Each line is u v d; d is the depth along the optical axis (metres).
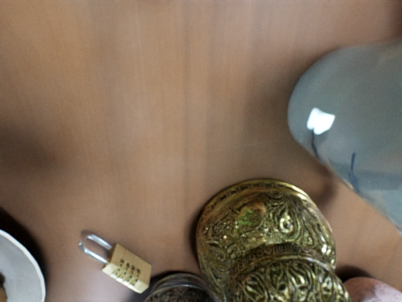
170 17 0.165
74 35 0.166
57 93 0.181
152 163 0.210
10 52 0.170
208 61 0.177
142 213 0.231
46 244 0.240
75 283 0.264
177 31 0.168
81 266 0.255
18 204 0.219
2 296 0.240
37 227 0.231
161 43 0.171
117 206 0.226
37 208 0.222
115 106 0.187
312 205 0.207
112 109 0.188
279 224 0.181
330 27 0.173
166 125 0.196
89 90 0.182
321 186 0.229
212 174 0.218
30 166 0.205
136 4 0.161
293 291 0.153
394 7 0.172
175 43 0.171
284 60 0.180
